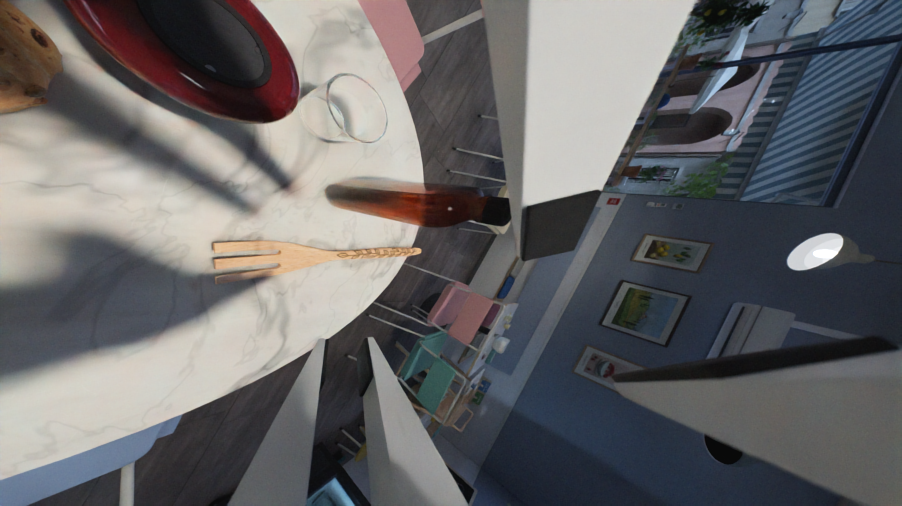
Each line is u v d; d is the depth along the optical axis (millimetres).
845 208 1851
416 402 2700
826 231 1861
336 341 1384
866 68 2549
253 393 1081
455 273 2382
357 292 364
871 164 1859
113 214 151
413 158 338
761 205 2085
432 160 1377
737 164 3359
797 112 3067
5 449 157
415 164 346
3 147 116
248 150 190
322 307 321
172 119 153
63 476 373
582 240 2654
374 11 441
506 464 2379
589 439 2140
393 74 260
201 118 163
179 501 1017
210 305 215
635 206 2555
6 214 124
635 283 2323
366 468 2068
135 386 197
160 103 147
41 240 135
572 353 2408
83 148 133
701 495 1748
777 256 1943
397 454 74
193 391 235
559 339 2502
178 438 900
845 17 3136
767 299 1896
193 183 173
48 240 137
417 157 343
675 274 2217
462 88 1319
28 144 121
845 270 1758
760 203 2092
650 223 2440
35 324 145
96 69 126
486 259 2686
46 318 147
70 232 141
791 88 3310
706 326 2012
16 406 153
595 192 56
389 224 356
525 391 2501
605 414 2142
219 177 183
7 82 100
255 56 123
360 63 229
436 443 2611
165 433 479
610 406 2143
